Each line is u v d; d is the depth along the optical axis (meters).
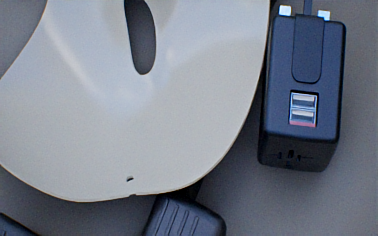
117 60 0.657
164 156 0.619
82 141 0.644
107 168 0.629
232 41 0.640
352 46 0.667
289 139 0.592
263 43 0.629
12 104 0.650
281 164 0.635
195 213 0.613
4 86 0.653
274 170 0.654
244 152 0.656
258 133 0.658
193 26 0.652
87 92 0.659
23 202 0.651
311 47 0.597
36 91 0.656
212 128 0.618
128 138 0.638
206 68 0.642
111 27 0.656
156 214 0.614
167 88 0.647
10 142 0.637
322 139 0.590
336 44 0.599
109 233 0.648
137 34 0.669
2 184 0.653
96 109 0.654
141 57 0.666
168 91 0.646
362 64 0.665
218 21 0.647
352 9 0.671
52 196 0.652
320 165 0.626
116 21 0.654
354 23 0.669
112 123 0.648
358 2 0.672
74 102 0.656
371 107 0.660
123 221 0.649
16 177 0.654
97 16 0.660
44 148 0.639
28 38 0.668
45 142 0.642
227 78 0.632
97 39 0.661
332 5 0.671
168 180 0.607
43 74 0.660
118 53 0.657
